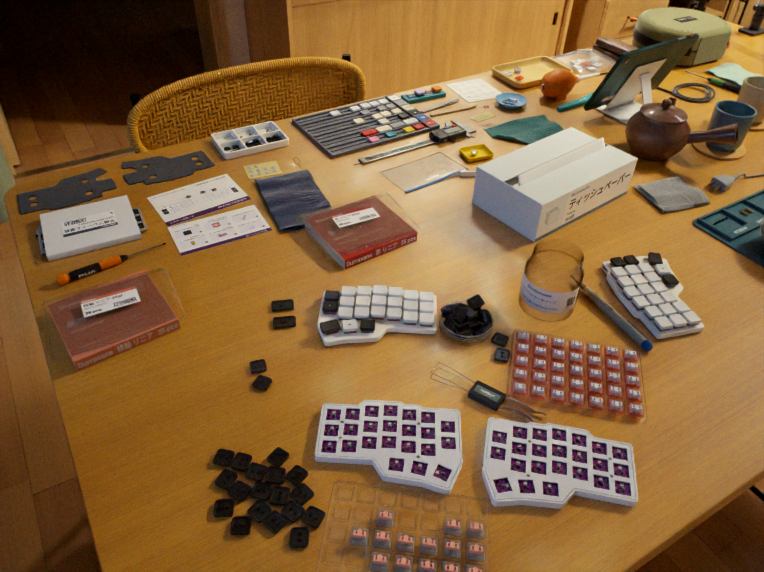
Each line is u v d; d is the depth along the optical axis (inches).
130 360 27.25
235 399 25.76
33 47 129.66
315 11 82.01
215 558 20.73
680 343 28.76
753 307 30.74
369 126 44.31
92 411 25.14
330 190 37.99
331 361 27.46
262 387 26.15
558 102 48.20
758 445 24.59
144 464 23.36
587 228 35.54
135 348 27.79
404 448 23.82
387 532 21.21
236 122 47.62
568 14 105.27
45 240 32.93
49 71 120.54
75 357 26.46
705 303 30.89
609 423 25.24
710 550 50.75
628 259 32.42
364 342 28.37
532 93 49.36
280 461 23.47
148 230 34.49
